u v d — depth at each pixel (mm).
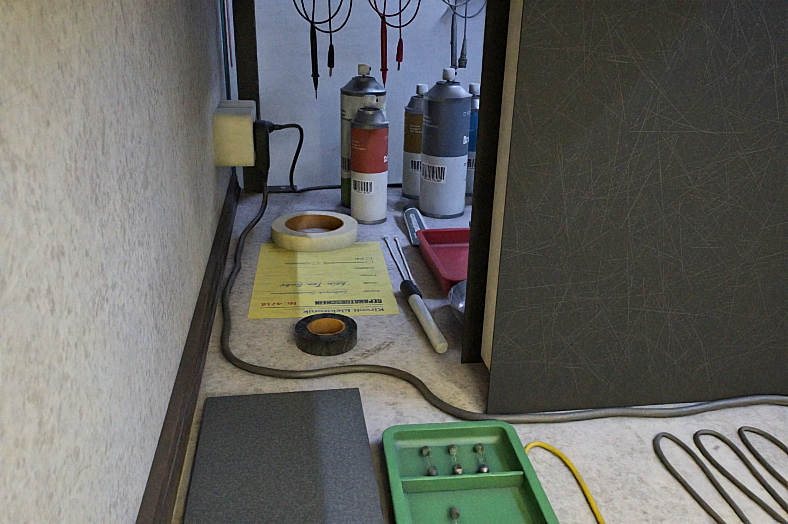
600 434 492
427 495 422
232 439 460
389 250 832
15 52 229
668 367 518
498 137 510
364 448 454
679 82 434
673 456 471
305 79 1407
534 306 480
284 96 1414
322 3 1358
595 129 437
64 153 274
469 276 550
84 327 292
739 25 426
